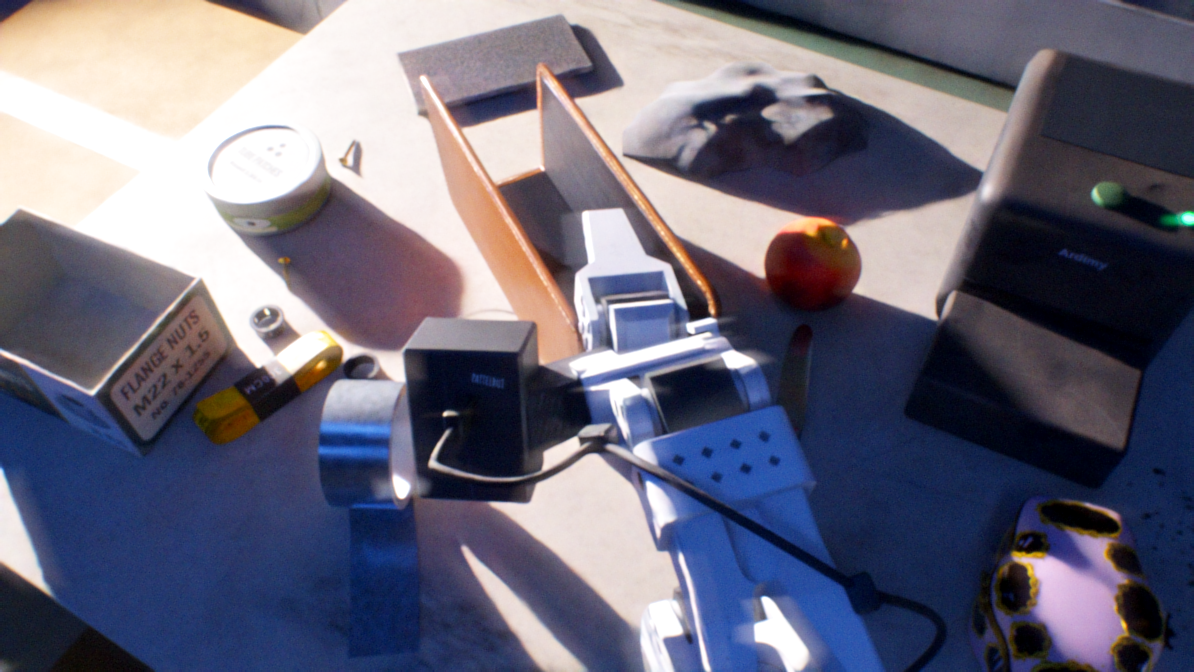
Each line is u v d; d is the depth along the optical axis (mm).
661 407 334
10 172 1024
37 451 603
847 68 803
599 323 415
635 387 346
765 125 728
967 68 794
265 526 568
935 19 778
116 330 655
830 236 621
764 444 322
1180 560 541
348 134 771
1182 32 688
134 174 1018
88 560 558
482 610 534
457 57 812
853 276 616
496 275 650
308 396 622
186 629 532
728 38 831
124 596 544
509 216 543
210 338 619
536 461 391
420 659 519
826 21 831
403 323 655
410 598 537
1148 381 612
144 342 565
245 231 702
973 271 587
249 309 666
